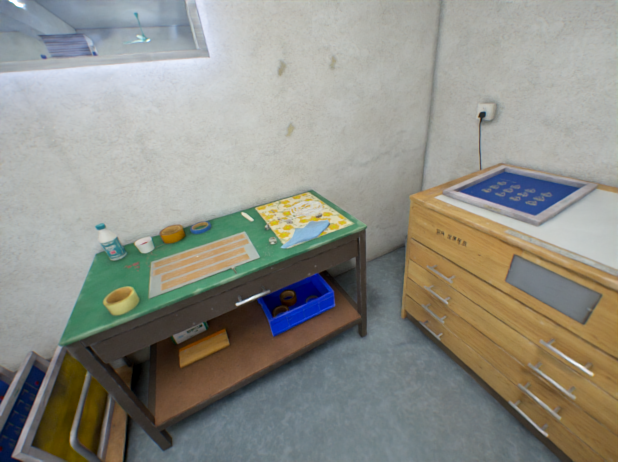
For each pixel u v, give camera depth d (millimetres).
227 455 1181
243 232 1294
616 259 776
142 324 923
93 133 1091
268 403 1354
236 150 1385
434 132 1927
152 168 1240
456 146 1808
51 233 1160
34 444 926
